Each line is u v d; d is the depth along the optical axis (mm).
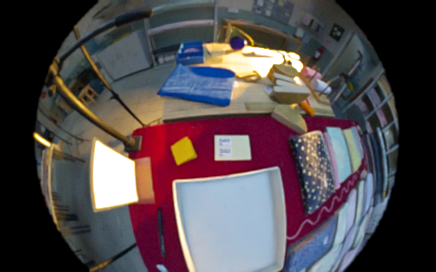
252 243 175
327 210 192
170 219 196
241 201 219
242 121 300
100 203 73
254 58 470
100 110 1196
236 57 455
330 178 217
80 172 750
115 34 697
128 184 175
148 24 861
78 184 660
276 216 199
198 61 395
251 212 209
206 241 177
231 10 897
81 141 881
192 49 445
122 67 1260
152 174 233
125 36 768
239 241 179
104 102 1266
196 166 248
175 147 252
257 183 235
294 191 230
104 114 1165
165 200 212
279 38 1356
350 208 153
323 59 1189
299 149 249
